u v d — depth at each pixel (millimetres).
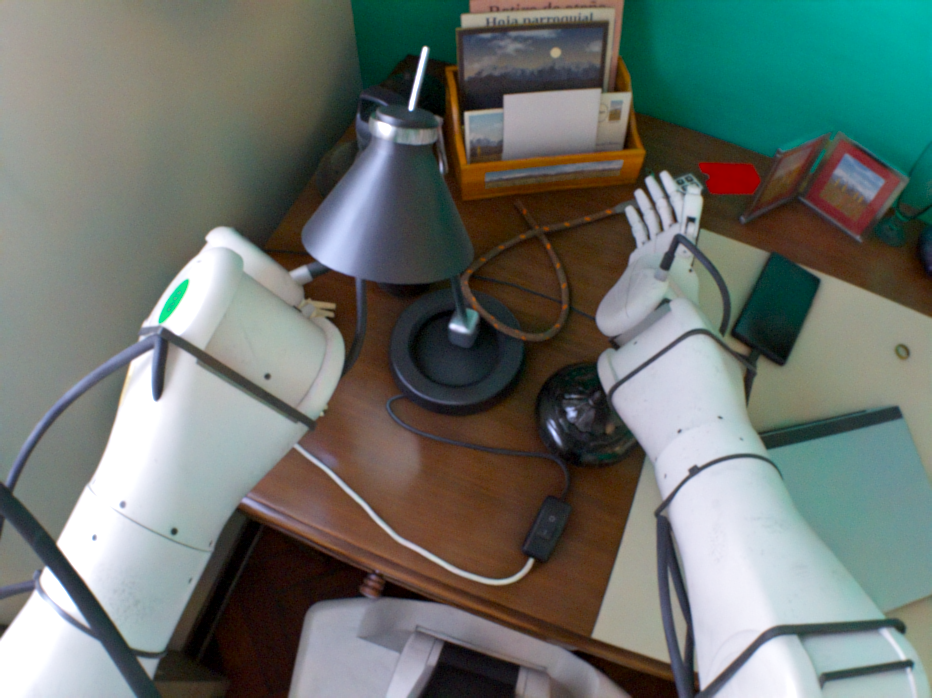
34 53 447
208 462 304
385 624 922
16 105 453
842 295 742
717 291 742
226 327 306
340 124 1077
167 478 291
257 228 945
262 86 812
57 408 308
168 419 290
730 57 776
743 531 325
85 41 497
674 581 391
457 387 659
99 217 614
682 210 622
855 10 631
